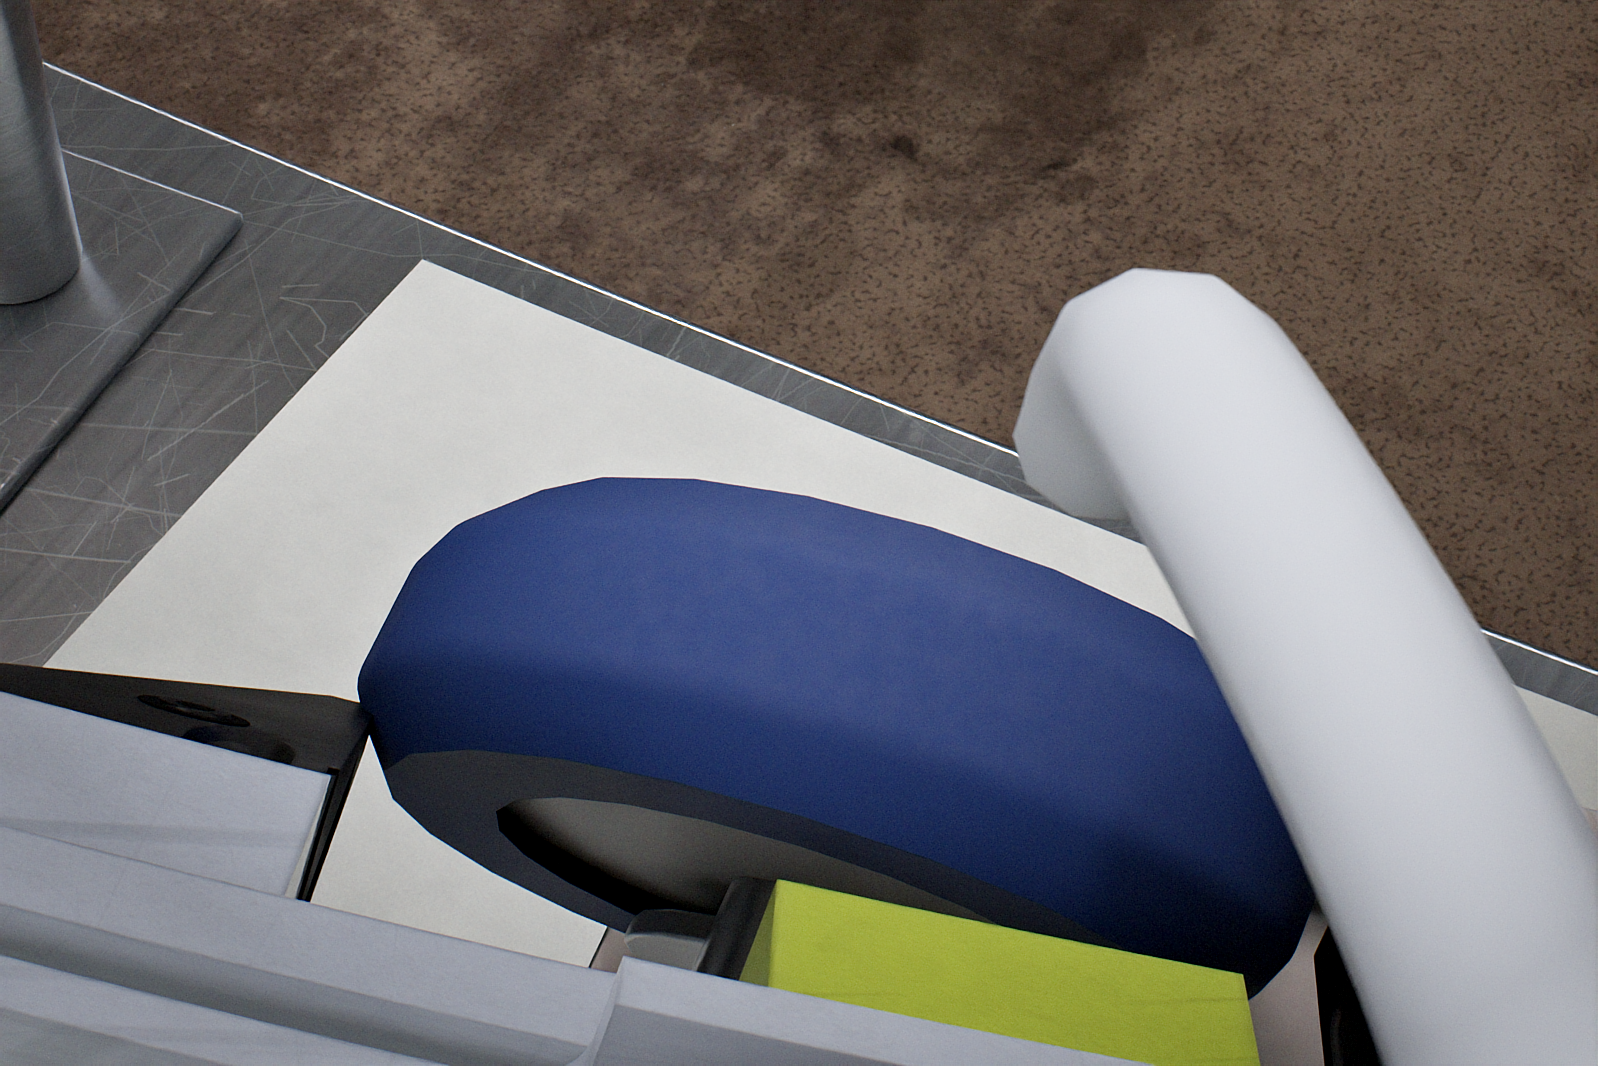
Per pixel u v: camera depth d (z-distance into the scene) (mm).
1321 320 1631
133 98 643
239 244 616
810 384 600
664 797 253
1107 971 195
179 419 585
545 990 194
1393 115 1736
